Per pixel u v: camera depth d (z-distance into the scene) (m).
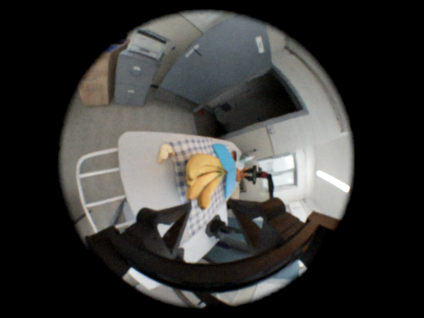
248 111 2.093
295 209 1.025
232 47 0.275
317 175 0.712
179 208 0.069
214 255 0.670
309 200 0.833
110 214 0.278
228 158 0.429
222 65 0.572
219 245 0.983
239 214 0.069
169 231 0.053
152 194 0.145
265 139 0.841
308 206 0.722
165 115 1.106
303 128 0.442
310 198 0.848
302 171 1.175
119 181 0.483
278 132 0.704
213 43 0.243
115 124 0.476
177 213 0.061
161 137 0.194
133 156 0.128
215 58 0.460
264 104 1.689
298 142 0.530
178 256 0.167
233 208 0.081
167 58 0.452
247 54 0.332
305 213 0.652
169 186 0.186
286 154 0.731
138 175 0.130
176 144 0.229
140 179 0.132
